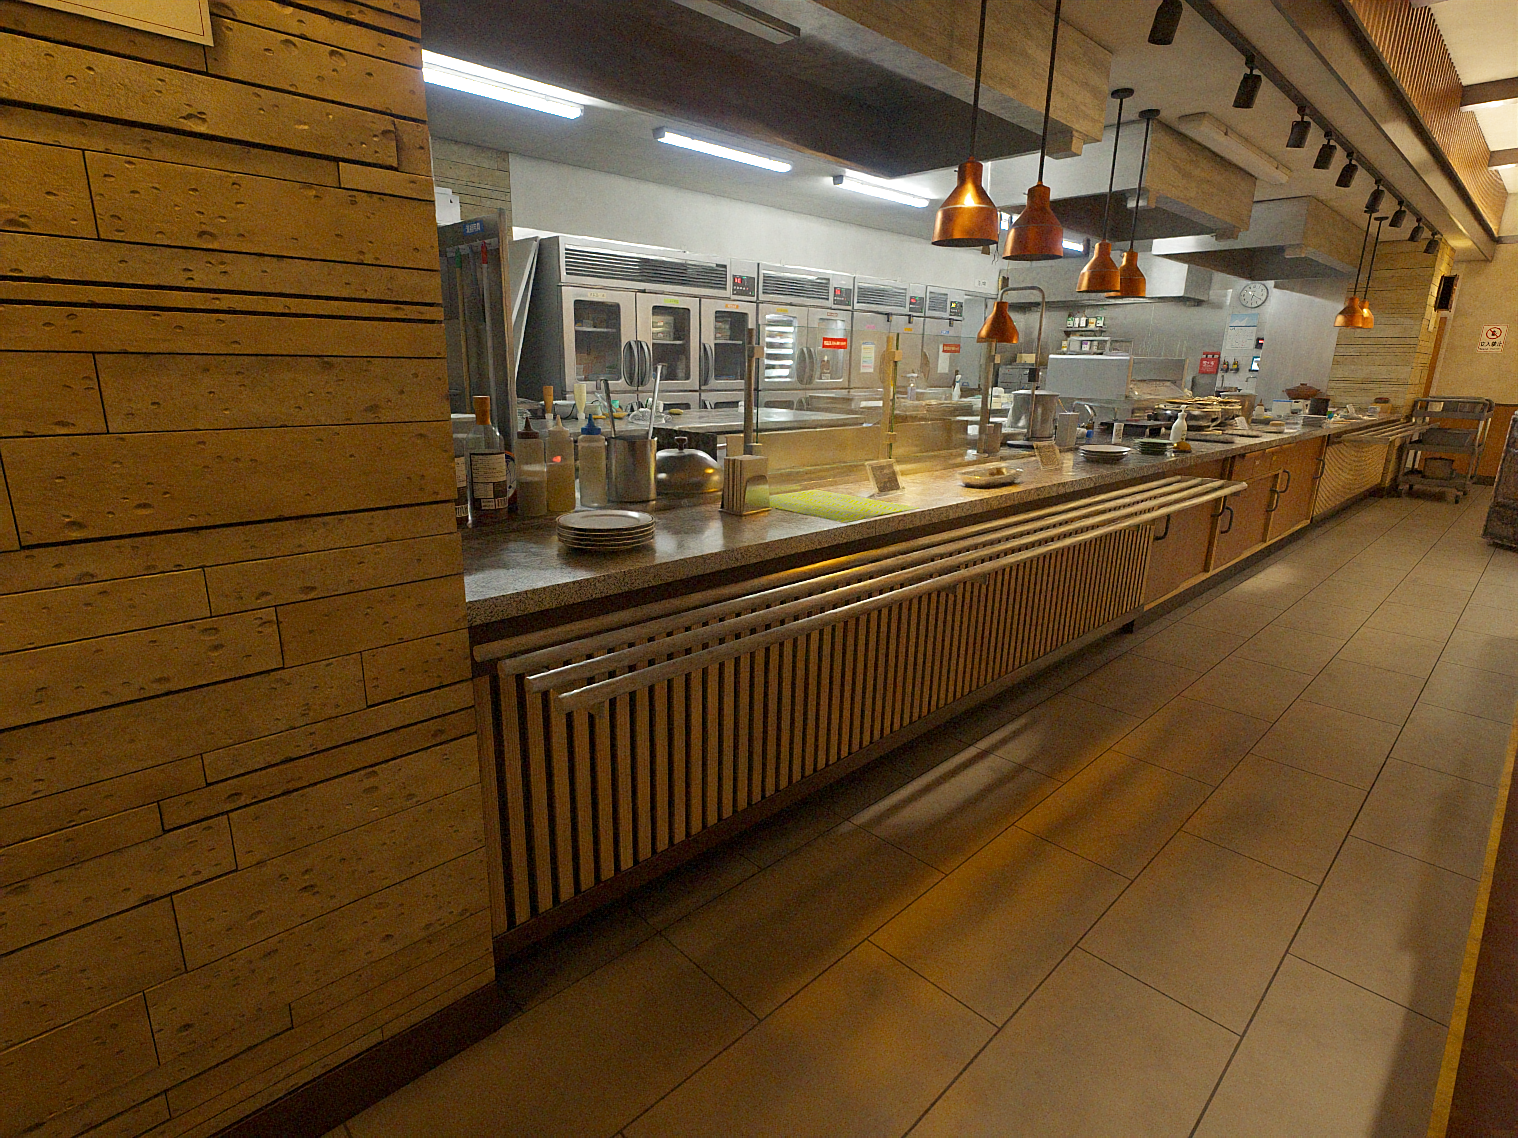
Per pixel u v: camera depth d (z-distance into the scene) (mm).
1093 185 3886
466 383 3629
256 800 1009
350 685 1063
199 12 814
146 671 897
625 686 1041
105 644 866
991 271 10679
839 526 1741
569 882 1451
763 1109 1217
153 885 947
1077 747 2393
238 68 851
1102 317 10668
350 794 1092
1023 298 10612
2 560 797
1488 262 7953
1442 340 8299
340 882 1106
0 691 813
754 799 1781
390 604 1079
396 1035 1218
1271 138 3947
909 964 1516
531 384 5957
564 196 6212
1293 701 2757
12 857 847
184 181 836
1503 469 5255
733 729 1685
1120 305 10571
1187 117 3612
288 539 976
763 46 2882
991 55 2405
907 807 2052
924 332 8482
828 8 1913
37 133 755
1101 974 1500
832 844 1888
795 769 1867
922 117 3509
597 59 2577
